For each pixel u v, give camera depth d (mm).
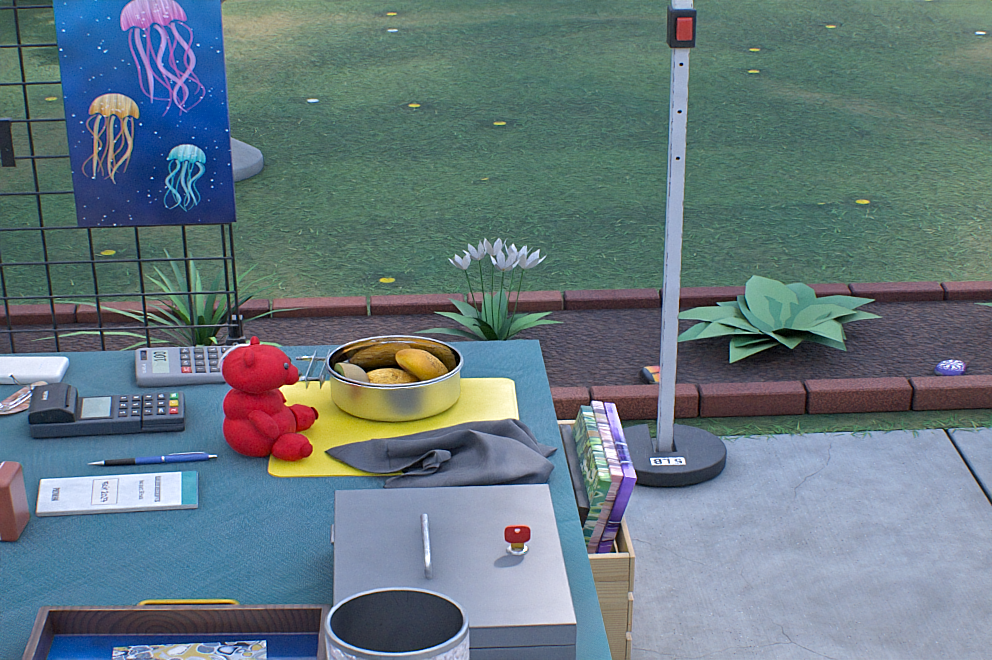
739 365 4028
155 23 3070
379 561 1868
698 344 4132
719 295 4327
